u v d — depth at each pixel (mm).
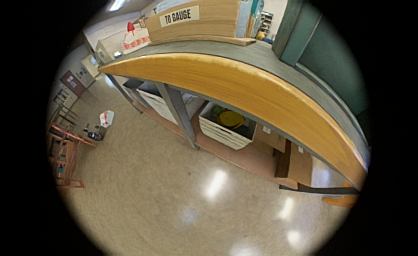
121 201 482
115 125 928
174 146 822
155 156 763
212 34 89
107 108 1129
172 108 257
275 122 64
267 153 557
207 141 605
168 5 64
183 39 110
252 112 71
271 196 580
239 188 644
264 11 872
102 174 571
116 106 1133
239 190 636
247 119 550
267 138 476
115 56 146
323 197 411
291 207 481
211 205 576
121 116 1009
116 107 1119
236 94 64
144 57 69
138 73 102
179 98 244
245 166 522
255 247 317
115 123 945
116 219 353
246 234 414
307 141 53
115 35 114
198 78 68
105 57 176
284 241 279
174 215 512
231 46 78
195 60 54
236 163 533
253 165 524
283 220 426
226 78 56
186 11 60
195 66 59
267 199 571
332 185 442
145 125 932
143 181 633
